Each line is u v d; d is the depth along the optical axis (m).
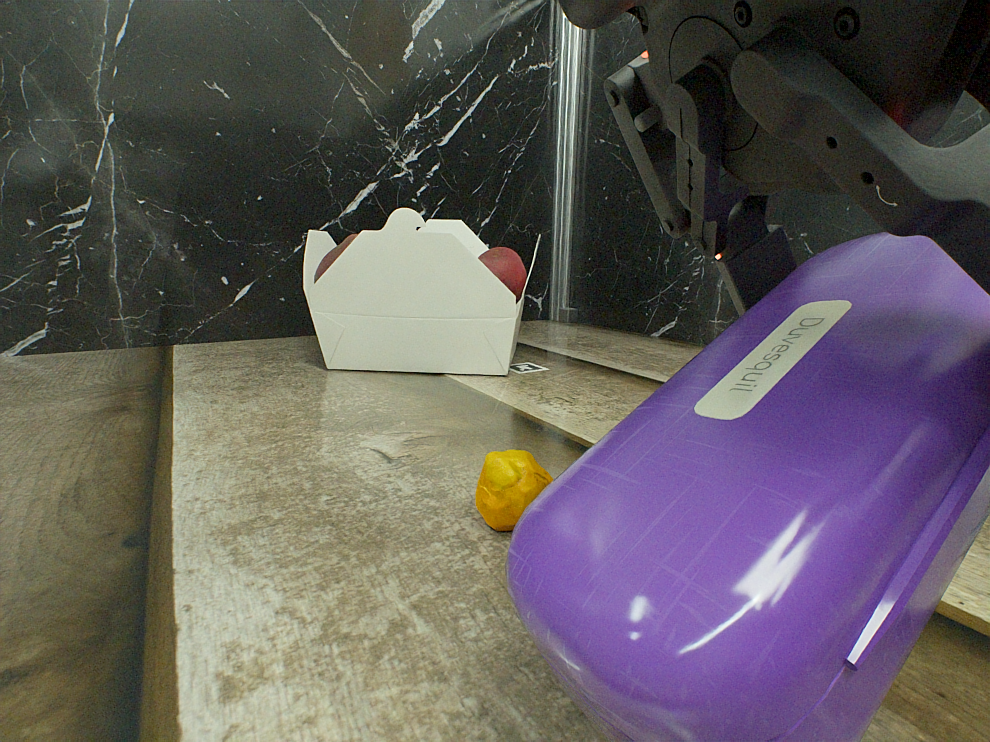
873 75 0.079
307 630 0.165
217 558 0.203
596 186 0.890
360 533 0.223
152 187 0.601
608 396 0.455
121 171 0.582
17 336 0.561
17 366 0.515
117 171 0.580
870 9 0.073
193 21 0.591
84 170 0.564
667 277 0.786
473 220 0.861
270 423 0.363
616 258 0.871
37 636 0.160
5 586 0.183
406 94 0.751
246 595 0.181
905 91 0.079
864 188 0.086
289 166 0.681
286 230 0.696
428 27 0.748
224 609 0.174
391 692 0.143
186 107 0.604
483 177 0.854
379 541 0.217
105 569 0.194
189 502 0.247
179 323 0.647
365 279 0.488
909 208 0.080
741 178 0.126
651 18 0.118
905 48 0.073
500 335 0.499
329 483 0.271
